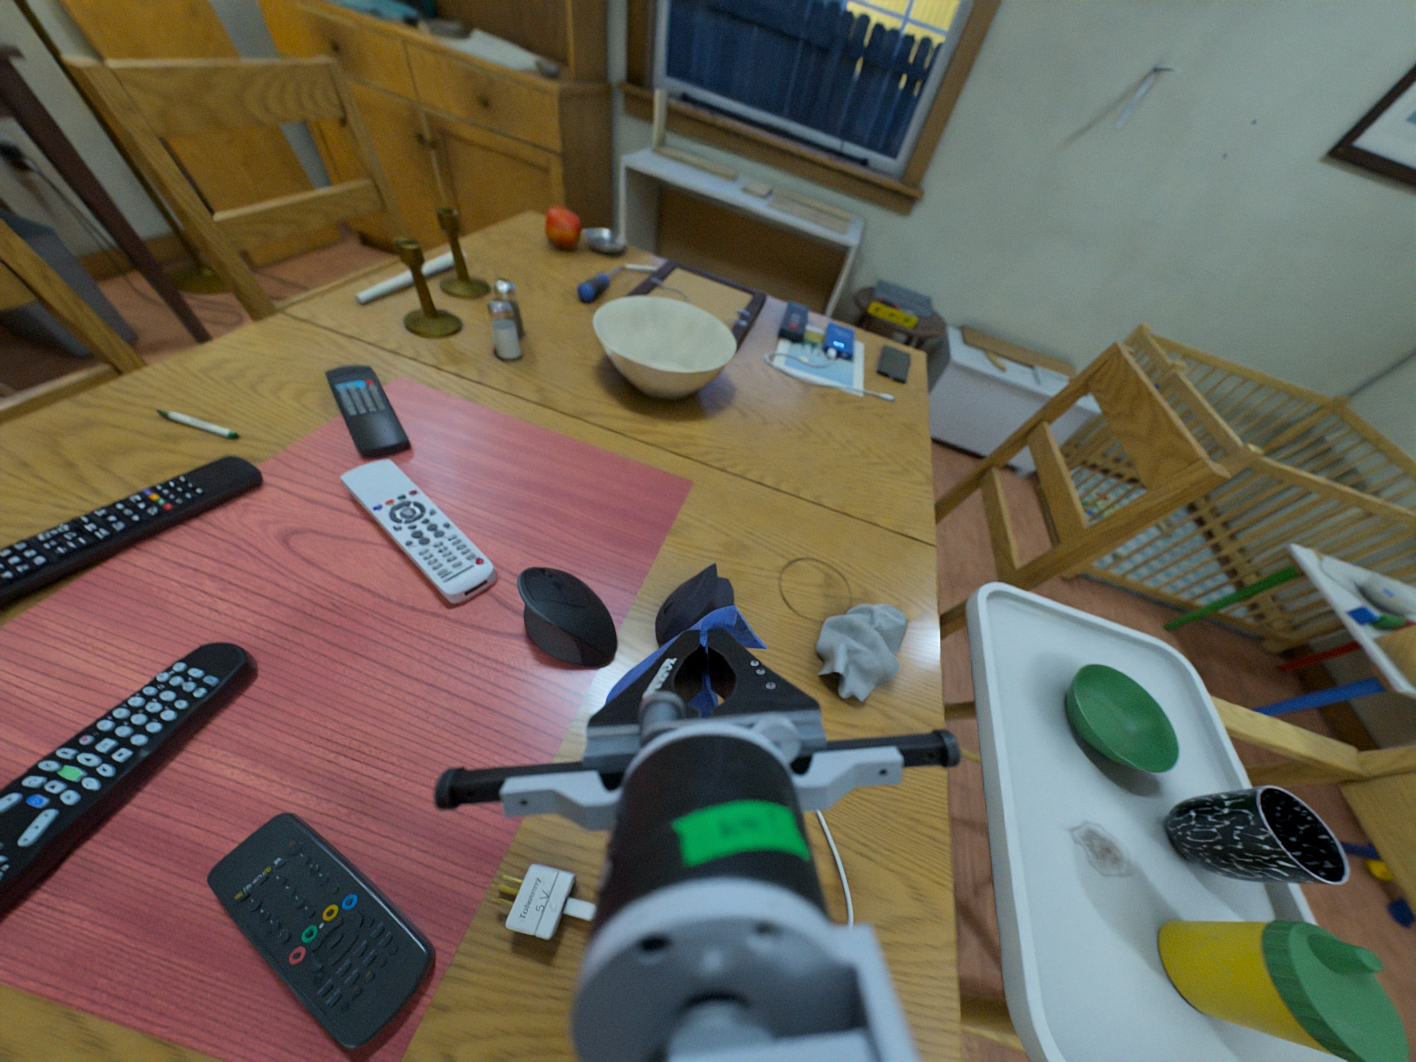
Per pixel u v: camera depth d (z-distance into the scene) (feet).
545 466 1.896
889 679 1.635
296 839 0.977
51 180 4.887
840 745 0.501
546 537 1.678
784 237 6.828
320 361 1.982
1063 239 6.007
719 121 5.907
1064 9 4.647
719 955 0.263
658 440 2.169
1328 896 4.111
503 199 6.121
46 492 1.371
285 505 1.520
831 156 5.969
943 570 5.633
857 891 1.206
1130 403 2.400
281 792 1.065
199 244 2.314
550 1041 0.923
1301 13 4.312
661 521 1.853
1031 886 1.275
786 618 1.698
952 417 6.955
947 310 7.000
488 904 1.028
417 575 1.473
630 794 0.382
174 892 0.931
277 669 1.219
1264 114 4.812
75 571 1.247
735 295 3.311
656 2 5.532
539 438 1.991
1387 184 4.947
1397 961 3.885
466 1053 0.889
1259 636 6.136
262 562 1.386
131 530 1.297
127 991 0.842
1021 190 5.756
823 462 2.360
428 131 5.725
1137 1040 1.112
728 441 2.288
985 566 5.860
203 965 0.881
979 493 6.872
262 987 0.881
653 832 0.320
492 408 2.044
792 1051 0.253
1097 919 1.261
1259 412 6.923
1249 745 5.002
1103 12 4.599
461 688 1.293
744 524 1.952
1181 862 1.418
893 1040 0.237
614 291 3.013
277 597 1.333
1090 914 1.265
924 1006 1.091
